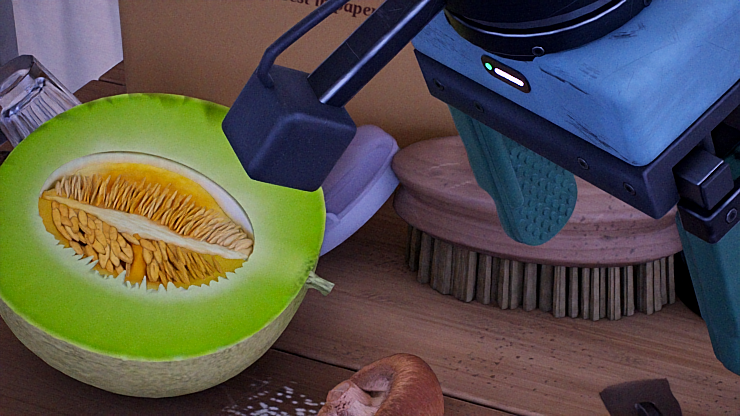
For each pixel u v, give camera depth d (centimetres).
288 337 85.5
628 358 83.5
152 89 101.0
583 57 48.9
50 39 149.8
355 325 86.2
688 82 49.1
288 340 85.3
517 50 49.4
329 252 91.9
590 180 52.4
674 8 49.1
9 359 84.3
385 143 90.2
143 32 99.4
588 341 84.7
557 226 63.4
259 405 81.0
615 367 82.9
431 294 88.4
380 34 48.8
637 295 86.5
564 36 48.7
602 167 51.3
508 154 60.1
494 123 54.9
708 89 49.9
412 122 94.3
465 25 49.9
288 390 81.9
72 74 150.0
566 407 80.4
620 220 82.9
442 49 53.9
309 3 93.7
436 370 83.0
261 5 95.1
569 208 63.3
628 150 49.2
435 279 88.5
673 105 49.1
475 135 59.2
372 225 94.0
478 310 87.1
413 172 86.2
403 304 87.7
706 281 53.4
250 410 80.7
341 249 92.1
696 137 50.5
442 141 87.7
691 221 51.3
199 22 97.5
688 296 86.6
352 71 48.7
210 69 98.6
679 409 80.1
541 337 85.1
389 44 48.8
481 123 58.4
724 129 82.2
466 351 84.2
